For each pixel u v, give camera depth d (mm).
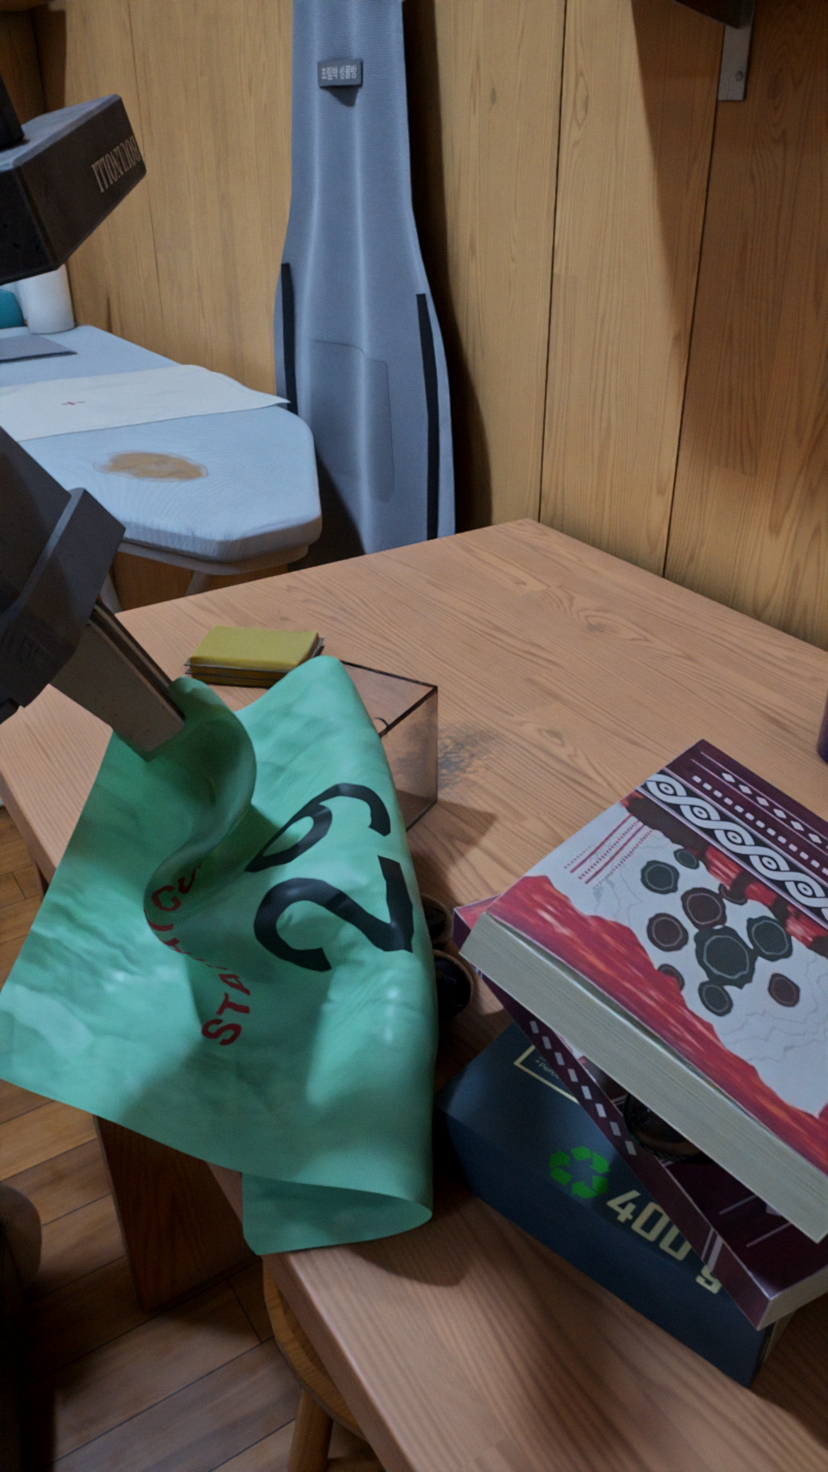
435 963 458
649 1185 358
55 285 1777
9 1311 1095
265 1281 747
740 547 860
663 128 804
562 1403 333
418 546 992
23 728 704
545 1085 401
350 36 1048
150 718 414
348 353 1232
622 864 367
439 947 499
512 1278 371
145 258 1752
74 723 709
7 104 278
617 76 826
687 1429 326
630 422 925
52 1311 1234
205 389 1424
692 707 724
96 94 1734
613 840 378
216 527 952
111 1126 1074
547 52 881
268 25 1232
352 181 1124
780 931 375
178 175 1555
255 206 1384
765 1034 324
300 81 1143
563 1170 368
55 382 1471
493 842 593
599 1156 373
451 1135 394
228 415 1303
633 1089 312
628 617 852
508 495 1102
